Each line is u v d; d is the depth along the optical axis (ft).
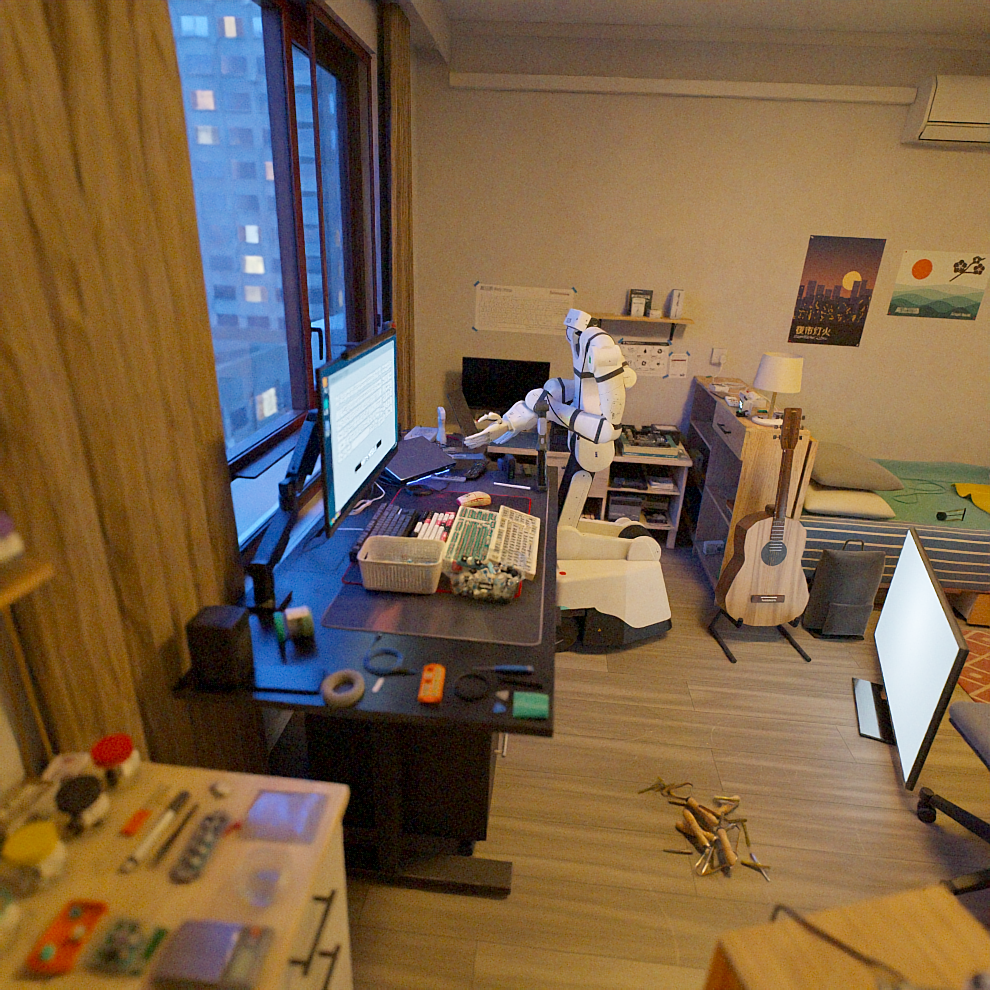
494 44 10.942
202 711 4.820
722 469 11.285
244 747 5.853
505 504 7.502
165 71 3.912
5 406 3.000
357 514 7.096
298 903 2.958
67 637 3.521
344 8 7.502
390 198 9.472
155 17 3.791
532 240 12.088
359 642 4.877
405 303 10.378
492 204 11.913
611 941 5.221
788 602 9.074
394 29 8.640
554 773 6.859
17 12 2.838
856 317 12.063
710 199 11.540
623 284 12.235
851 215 11.424
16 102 2.884
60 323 3.257
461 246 12.248
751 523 8.801
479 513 6.974
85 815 3.162
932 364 12.259
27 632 3.304
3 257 2.860
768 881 5.772
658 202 11.639
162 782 3.564
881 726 7.711
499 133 11.454
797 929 2.917
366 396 5.861
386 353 6.444
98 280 3.383
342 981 3.976
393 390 6.856
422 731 5.360
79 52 3.210
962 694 8.428
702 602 10.338
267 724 6.903
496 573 5.675
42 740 3.535
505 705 4.292
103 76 3.355
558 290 12.387
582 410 7.744
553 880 5.702
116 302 3.598
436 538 6.374
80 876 3.026
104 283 3.515
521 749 7.163
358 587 5.615
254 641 4.825
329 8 7.115
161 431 4.055
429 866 5.626
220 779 3.603
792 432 8.466
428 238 12.248
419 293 12.657
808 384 12.622
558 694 8.067
